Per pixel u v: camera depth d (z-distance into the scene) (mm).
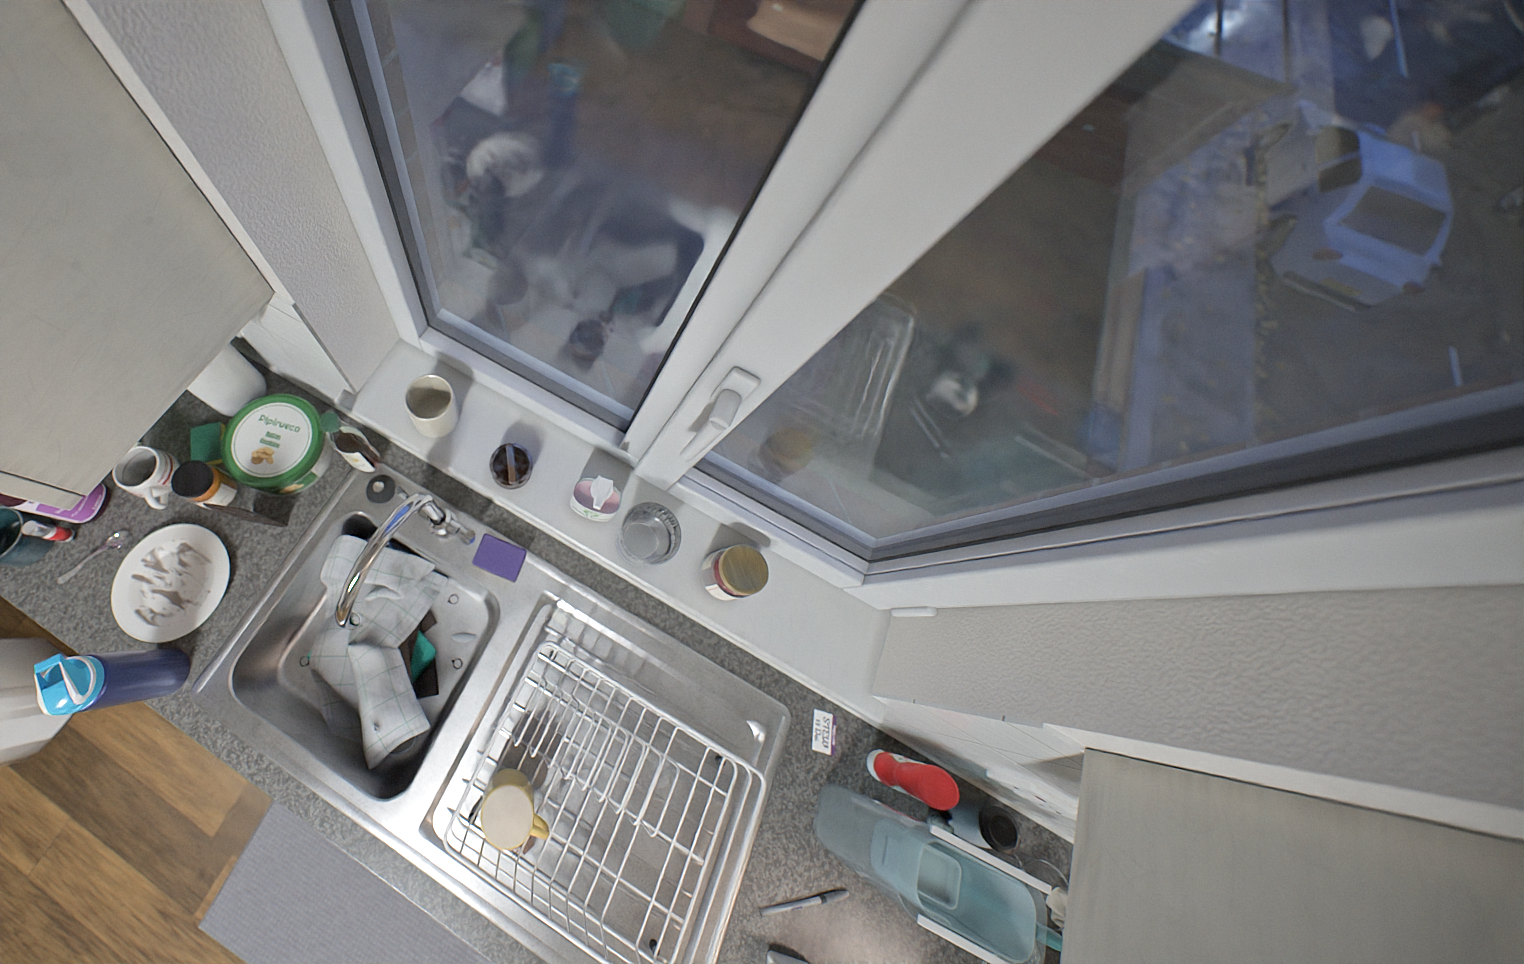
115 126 449
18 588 1006
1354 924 349
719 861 899
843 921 876
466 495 1117
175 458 1117
